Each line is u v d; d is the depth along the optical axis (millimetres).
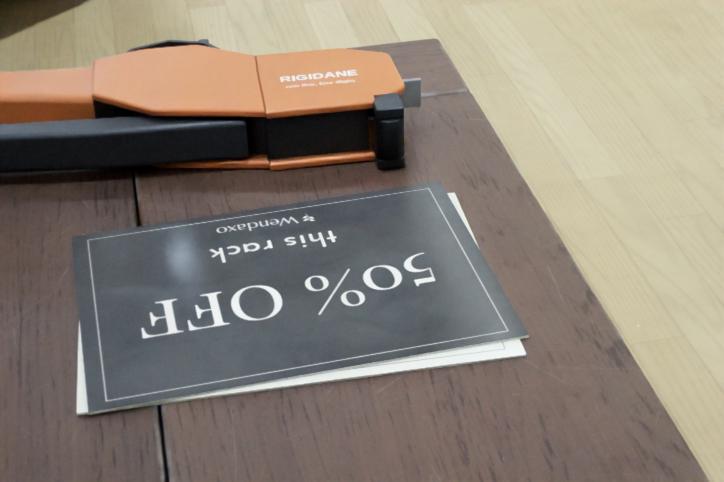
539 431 477
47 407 496
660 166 2199
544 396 493
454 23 2716
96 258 576
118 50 2648
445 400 493
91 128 625
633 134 2295
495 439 474
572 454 466
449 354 514
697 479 454
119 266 571
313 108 625
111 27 2746
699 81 2462
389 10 2782
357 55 672
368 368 508
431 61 741
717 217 2061
